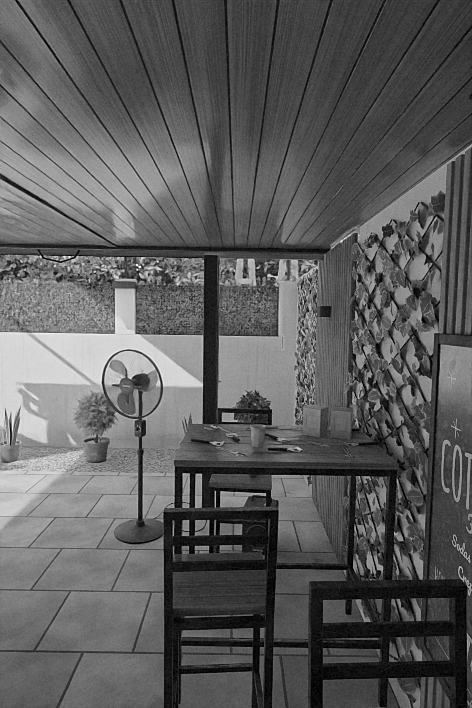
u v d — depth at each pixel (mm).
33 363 5660
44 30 893
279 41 915
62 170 1752
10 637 2348
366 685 2076
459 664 1010
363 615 2531
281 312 5605
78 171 1761
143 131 1370
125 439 5735
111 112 1246
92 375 5671
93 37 912
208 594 1546
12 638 2341
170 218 2573
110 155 1580
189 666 1825
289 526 3648
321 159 1586
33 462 5129
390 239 2179
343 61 983
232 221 2627
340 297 3080
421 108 1194
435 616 1502
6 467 4948
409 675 1010
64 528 3554
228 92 1125
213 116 1261
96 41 925
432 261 1686
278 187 1932
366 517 2390
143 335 5631
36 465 5029
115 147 1504
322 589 995
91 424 5026
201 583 1609
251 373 5667
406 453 1920
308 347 4437
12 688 2029
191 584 1602
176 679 1759
